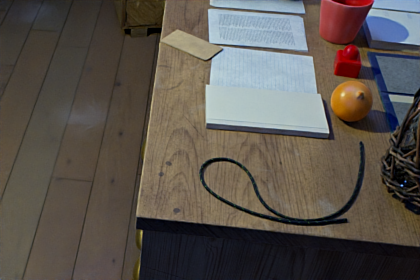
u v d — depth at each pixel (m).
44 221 2.188
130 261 2.067
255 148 1.068
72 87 2.743
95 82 2.771
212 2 1.425
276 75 1.220
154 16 2.957
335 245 0.941
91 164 2.395
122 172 2.365
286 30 1.338
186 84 1.196
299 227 0.942
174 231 0.968
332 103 1.106
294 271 1.013
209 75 1.219
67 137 2.505
